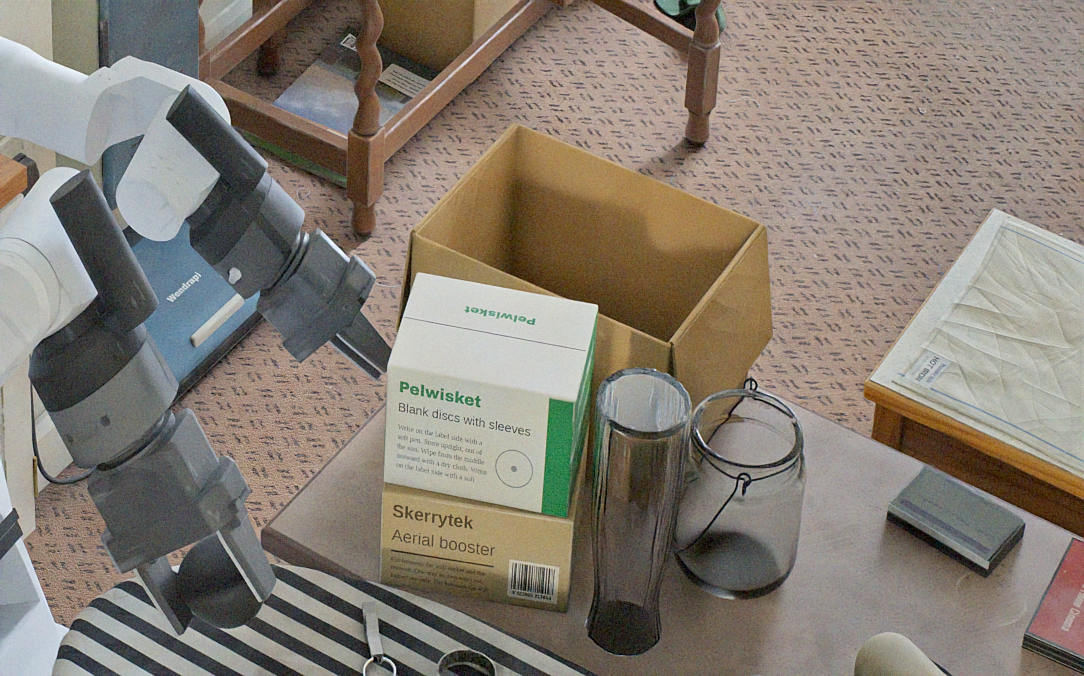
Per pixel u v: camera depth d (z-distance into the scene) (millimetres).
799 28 4628
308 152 4183
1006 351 2696
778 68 4533
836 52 4570
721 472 2368
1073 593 2408
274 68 4506
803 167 4316
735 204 4240
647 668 2368
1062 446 2584
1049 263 2806
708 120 4345
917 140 4372
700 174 4302
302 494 2546
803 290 4073
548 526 2383
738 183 4283
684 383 2471
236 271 2534
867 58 4556
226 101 4251
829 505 2526
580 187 2695
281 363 3951
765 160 4331
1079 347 2699
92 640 2311
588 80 4507
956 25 4635
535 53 4570
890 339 3981
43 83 2559
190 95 2489
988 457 2627
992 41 4597
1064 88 4487
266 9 4440
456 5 4453
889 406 2658
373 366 2581
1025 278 2787
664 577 2455
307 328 2565
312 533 2505
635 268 2692
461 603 2433
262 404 3882
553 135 4386
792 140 4373
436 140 4377
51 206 1980
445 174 4306
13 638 2455
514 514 2386
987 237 2842
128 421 1969
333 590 2356
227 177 2505
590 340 2386
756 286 2577
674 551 2427
